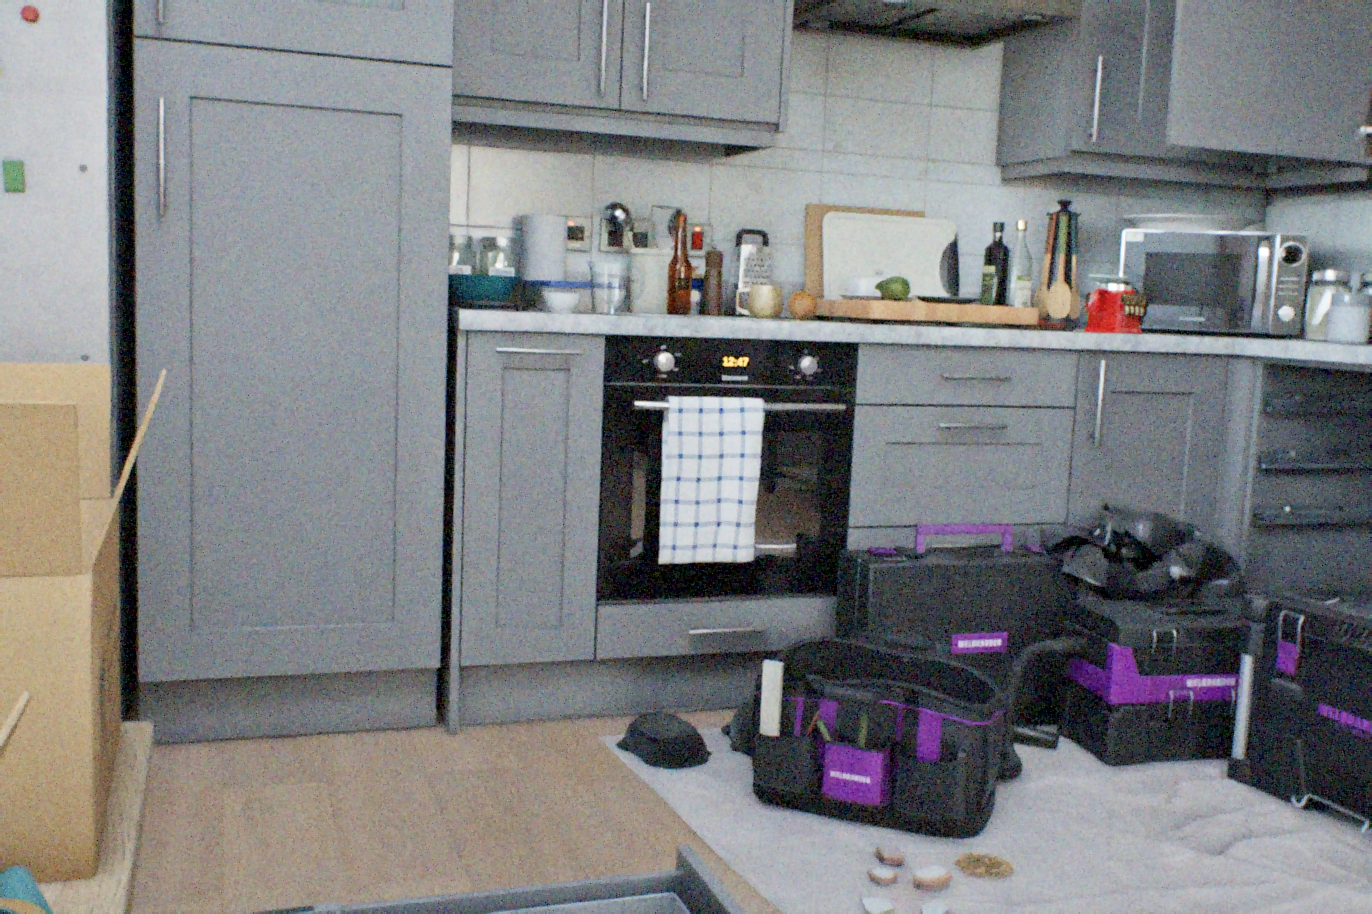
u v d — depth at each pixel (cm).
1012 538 324.8
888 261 363.8
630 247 344.0
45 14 233.9
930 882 217.7
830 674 271.9
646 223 344.6
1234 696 285.8
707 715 306.5
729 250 353.8
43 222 237.9
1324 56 328.6
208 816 237.1
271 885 211.1
